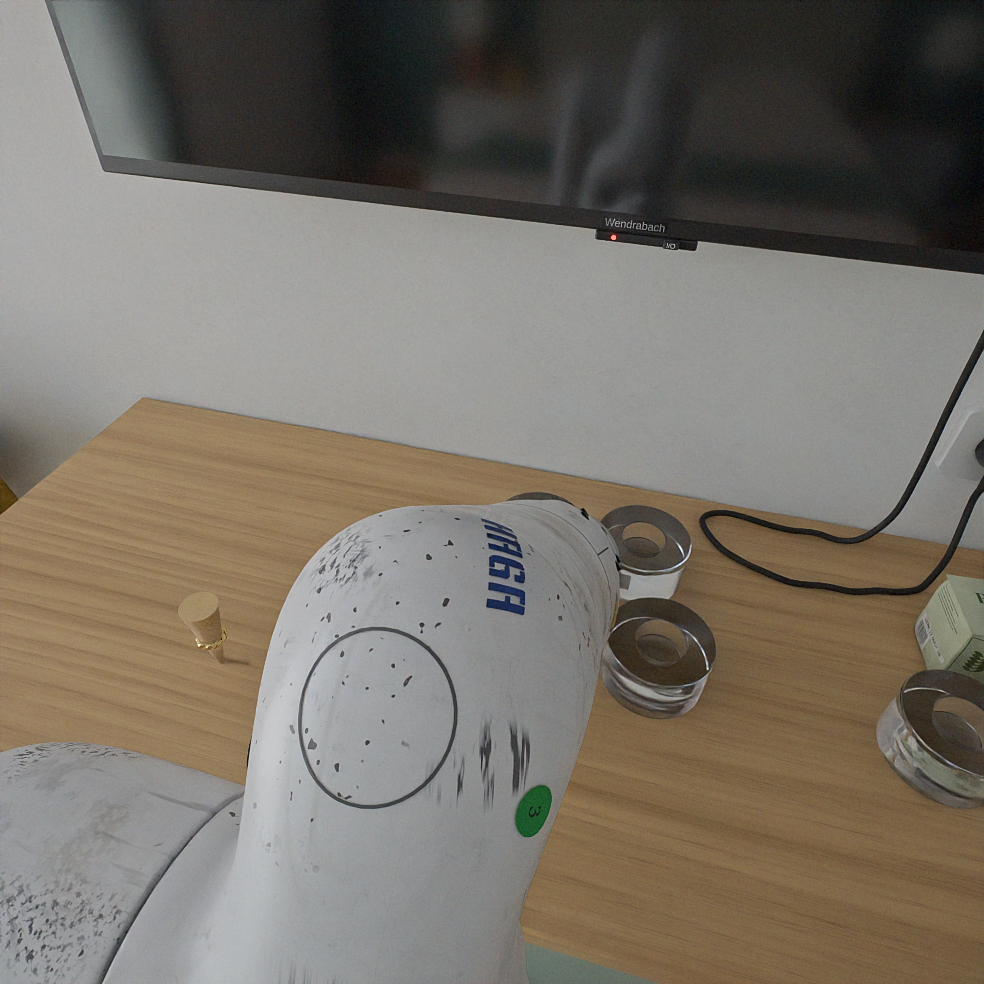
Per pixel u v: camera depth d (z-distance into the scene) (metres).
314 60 0.499
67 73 0.633
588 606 0.170
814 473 0.703
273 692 0.137
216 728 0.533
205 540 0.688
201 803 0.168
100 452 0.792
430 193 0.541
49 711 0.540
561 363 0.696
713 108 0.454
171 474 0.765
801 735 0.541
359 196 0.558
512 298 0.664
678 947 0.428
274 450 0.804
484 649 0.129
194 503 0.730
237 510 0.723
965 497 0.676
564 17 0.443
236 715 0.542
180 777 0.178
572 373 0.700
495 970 0.131
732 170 0.475
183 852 0.153
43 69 0.636
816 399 0.650
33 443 1.017
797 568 0.679
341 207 0.648
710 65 0.440
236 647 0.591
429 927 0.121
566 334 0.674
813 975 0.418
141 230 0.723
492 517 0.161
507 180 0.519
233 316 0.766
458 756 0.123
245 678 0.568
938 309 0.570
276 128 0.539
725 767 0.519
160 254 0.737
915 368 0.607
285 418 0.848
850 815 0.493
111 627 0.604
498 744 0.126
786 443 0.689
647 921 0.438
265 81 0.518
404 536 0.141
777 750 0.531
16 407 0.972
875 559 0.692
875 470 0.683
